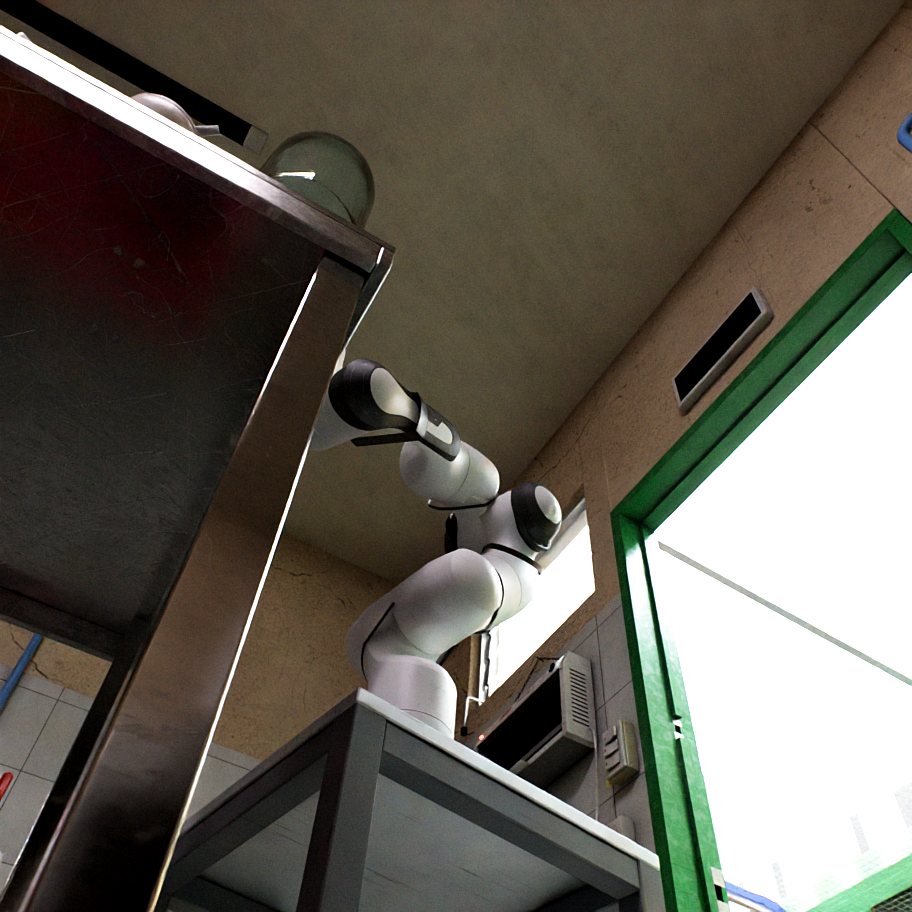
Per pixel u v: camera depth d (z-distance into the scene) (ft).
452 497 4.547
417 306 9.891
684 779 6.054
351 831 2.101
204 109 8.637
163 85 8.523
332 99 8.581
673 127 8.535
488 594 3.575
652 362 9.143
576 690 7.096
